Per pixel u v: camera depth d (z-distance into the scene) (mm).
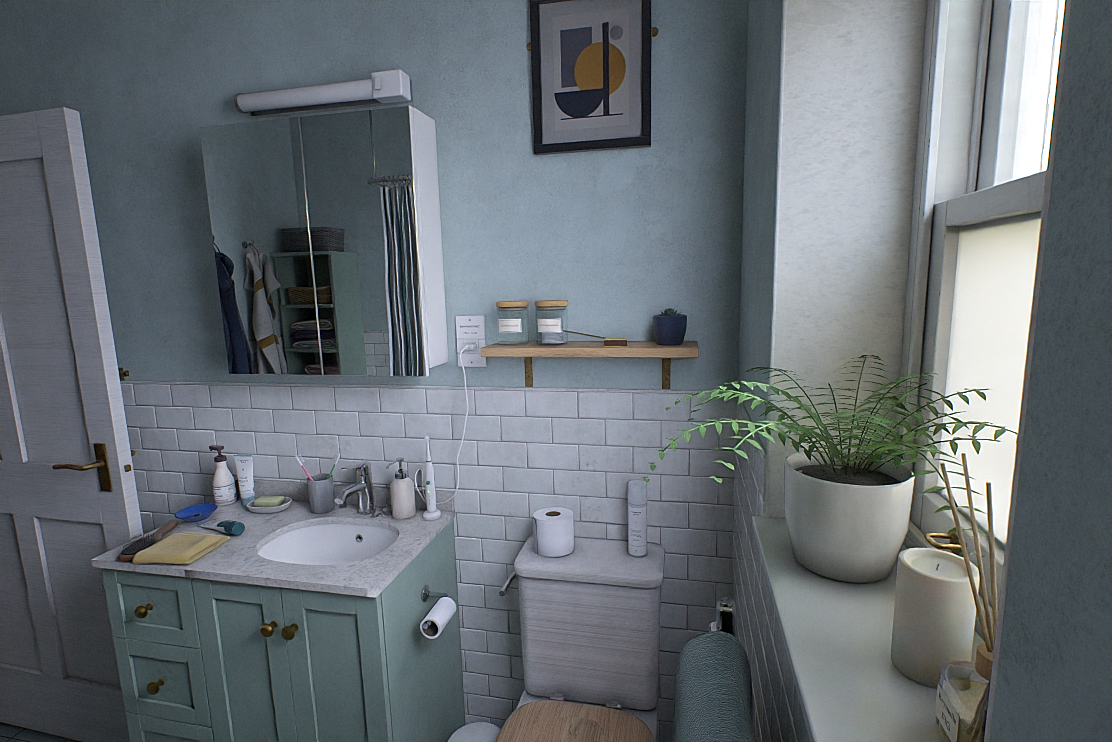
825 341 896
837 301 883
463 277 1586
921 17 799
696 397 1495
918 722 511
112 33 1701
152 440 1914
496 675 1771
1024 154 732
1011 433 635
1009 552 239
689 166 1410
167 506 1948
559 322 1429
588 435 1577
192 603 1409
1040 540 219
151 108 1713
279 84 1611
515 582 1701
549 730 1358
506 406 1615
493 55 1470
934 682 550
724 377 1475
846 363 894
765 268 987
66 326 1659
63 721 1937
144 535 1576
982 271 701
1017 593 234
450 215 1565
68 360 1679
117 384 1668
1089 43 195
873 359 885
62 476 1745
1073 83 203
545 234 1516
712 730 671
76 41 1732
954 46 771
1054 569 210
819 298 888
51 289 1650
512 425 1621
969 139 785
